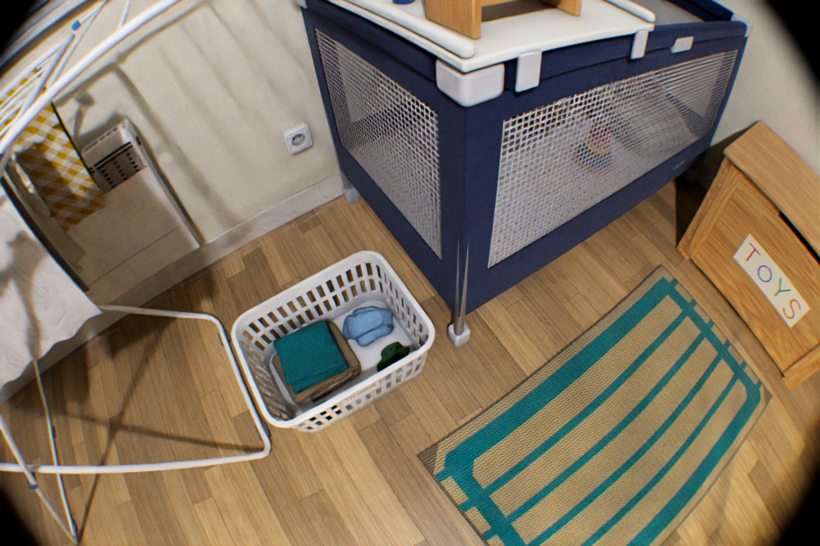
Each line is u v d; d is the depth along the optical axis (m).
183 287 1.250
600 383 0.966
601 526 0.765
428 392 1.009
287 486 0.897
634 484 0.808
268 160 1.154
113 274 0.987
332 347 1.010
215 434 0.977
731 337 0.976
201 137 0.975
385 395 1.013
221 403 1.025
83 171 0.544
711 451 0.807
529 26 0.484
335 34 0.732
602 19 0.513
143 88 0.777
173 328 1.166
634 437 0.874
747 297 0.937
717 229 0.966
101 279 0.970
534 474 0.864
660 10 1.019
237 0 0.752
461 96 0.479
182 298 1.226
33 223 0.343
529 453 0.894
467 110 0.501
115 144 0.759
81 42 0.584
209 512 0.856
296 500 0.877
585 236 1.028
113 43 0.195
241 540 0.817
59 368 1.106
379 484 0.891
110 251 0.934
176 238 1.048
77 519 0.804
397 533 0.821
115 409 1.020
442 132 0.585
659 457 0.832
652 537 0.719
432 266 0.936
